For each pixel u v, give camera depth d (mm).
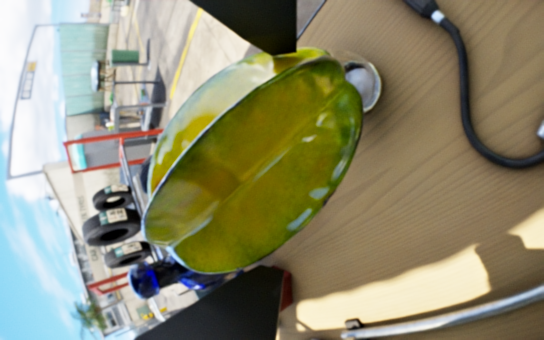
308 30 293
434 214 227
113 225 1437
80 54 6249
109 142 3332
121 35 5959
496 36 146
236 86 80
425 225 236
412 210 245
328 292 362
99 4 14060
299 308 426
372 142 266
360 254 306
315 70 62
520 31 129
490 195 182
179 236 83
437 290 232
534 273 151
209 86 83
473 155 189
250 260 77
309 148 72
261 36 64
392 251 271
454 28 162
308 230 369
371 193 280
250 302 62
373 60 242
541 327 140
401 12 204
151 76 3673
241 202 76
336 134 71
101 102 8633
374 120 259
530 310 152
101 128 8192
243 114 57
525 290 150
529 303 141
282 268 437
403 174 246
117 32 6519
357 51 253
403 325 253
